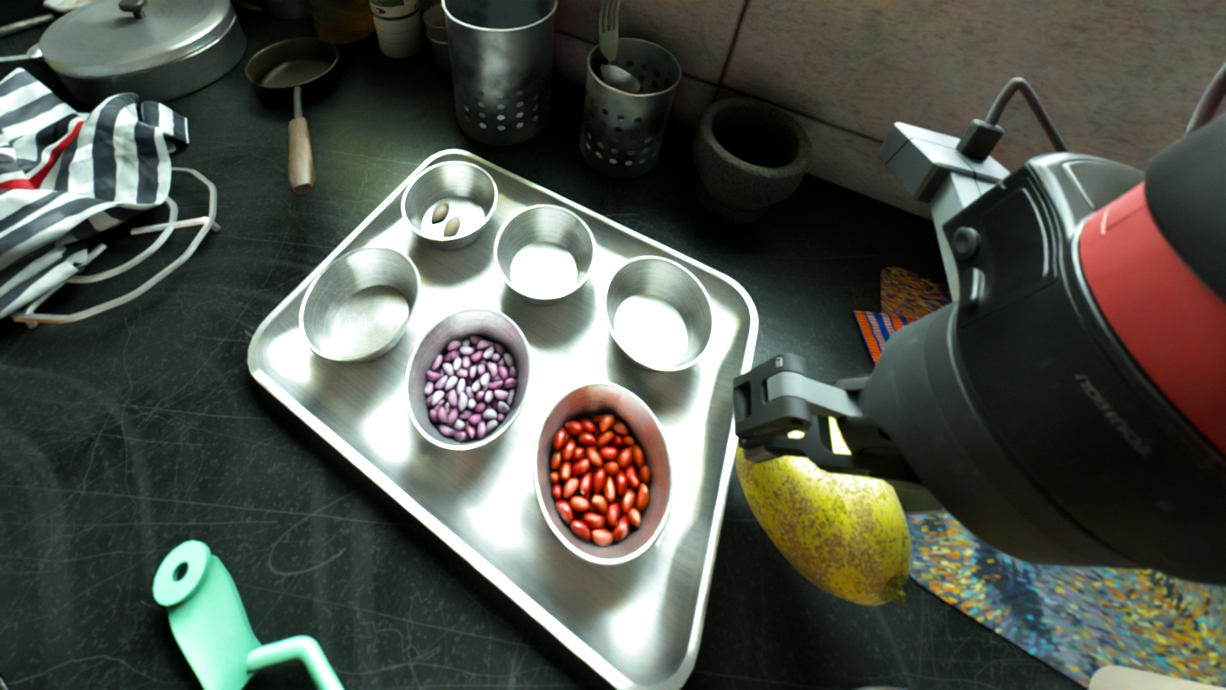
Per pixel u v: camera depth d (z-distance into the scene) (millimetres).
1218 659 277
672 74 519
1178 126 372
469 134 573
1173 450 109
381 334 388
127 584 278
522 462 330
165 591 264
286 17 756
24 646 259
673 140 592
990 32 399
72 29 591
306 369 368
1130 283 117
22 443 326
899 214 520
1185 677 271
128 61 551
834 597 289
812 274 458
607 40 528
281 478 319
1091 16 363
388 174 526
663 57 529
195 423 340
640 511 302
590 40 611
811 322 421
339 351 376
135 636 263
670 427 351
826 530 232
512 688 256
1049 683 267
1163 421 109
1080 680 268
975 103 433
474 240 464
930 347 176
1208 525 108
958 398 159
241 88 626
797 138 471
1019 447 139
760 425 215
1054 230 147
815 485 243
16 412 340
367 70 669
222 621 264
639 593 284
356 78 654
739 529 311
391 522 305
